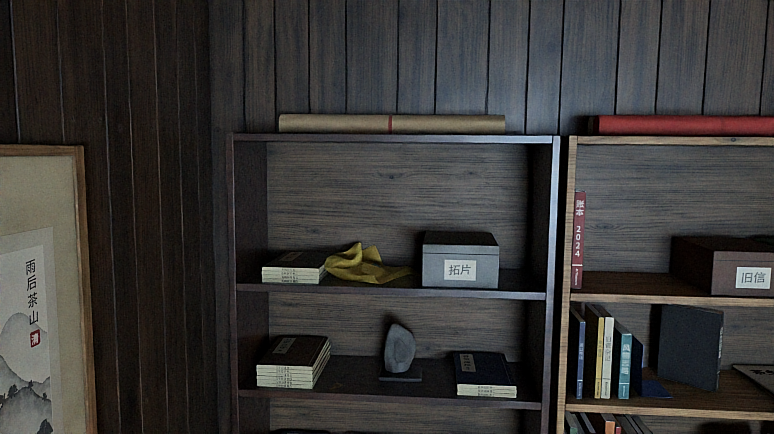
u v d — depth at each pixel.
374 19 1.844
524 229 1.836
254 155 1.754
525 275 1.754
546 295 1.546
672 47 1.780
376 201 1.866
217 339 2.008
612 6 1.783
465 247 1.574
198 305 1.852
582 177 1.804
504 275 1.751
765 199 1.766
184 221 1.737
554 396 1.612
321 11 1.855
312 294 1.917
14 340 0.973
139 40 1.459
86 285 1.163
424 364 1.852
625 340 1.589
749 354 1.822
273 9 1.869
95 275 1.287
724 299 1.509
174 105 1.659
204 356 1.911
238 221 1.623
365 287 1.585
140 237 1.483
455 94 1.850
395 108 1.870
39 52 1.093
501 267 1.856
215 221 1.962
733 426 1.851
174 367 1.691
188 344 1.782
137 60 1.451
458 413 1.921
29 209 1.004
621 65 1.800
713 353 1.652
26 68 1.059
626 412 1.563
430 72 1.849
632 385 1.689
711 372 1.659
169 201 1.639
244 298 1.687
